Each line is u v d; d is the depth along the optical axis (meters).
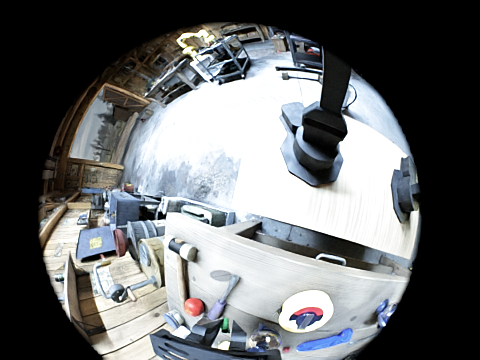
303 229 0.874
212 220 0.856
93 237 0.706
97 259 0.570
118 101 2.097
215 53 1.353
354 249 0.614
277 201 0.320
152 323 0.380
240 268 0.226
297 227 0.899
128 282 0.597
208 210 0.888
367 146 0.147
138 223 0.797
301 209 0.289
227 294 0.223
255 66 0.896
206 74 1.118
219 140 1.237
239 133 1.119
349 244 0.648
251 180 0.354
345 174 0.216
